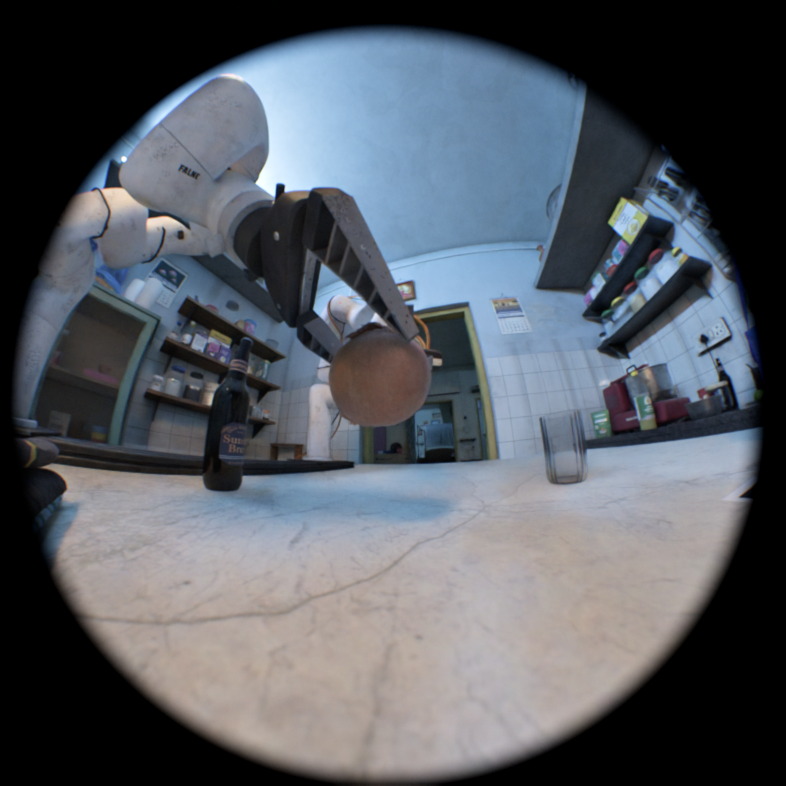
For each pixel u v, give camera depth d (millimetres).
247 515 125
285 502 186
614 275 545
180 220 505
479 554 80
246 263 109
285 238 83
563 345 1018
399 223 1346
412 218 1290
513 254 1324
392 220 1316
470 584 56
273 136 459
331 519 148
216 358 1018
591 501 102
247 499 171
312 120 422
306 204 68
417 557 85
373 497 243
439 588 57
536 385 1039
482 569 65
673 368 368
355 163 791
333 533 118
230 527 95
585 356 930
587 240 620
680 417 272
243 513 127
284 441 1655
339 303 537
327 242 90
